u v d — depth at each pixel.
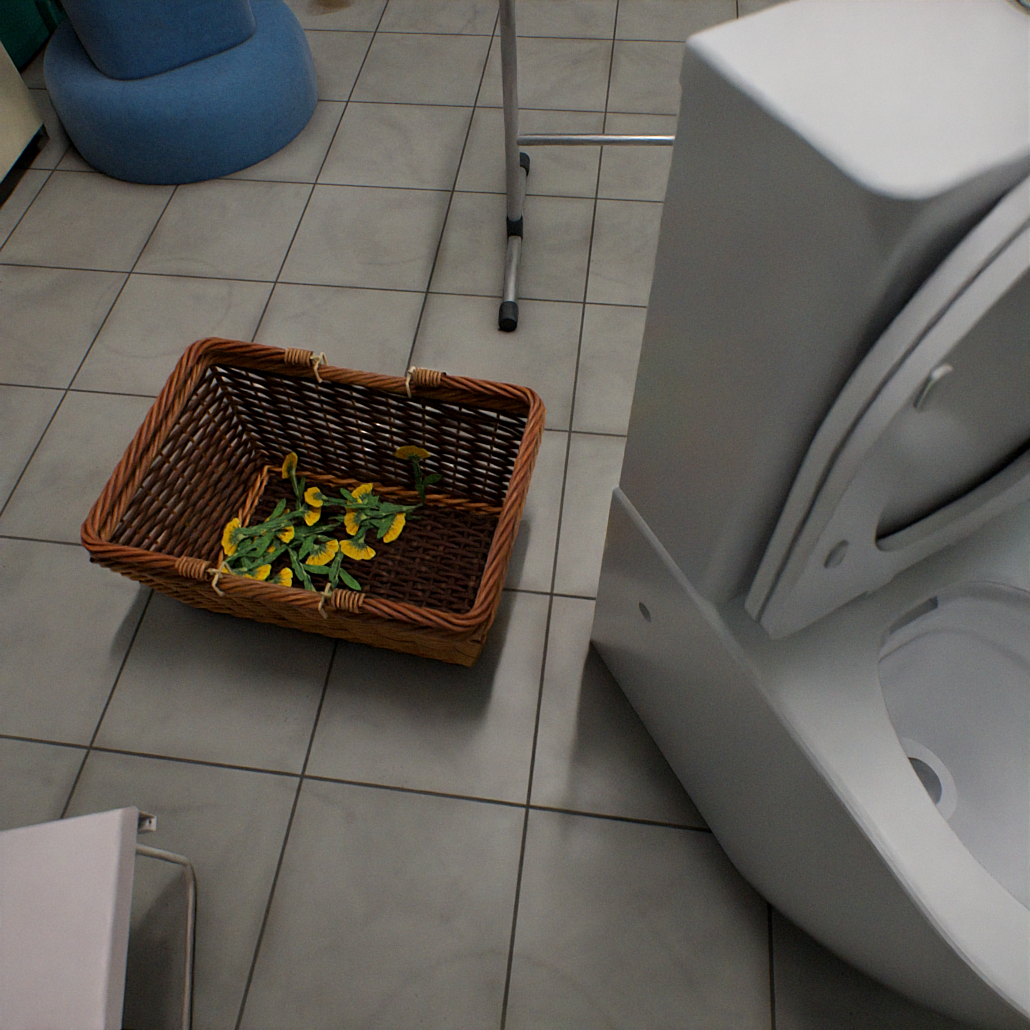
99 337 1.453
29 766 1.048
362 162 1.691
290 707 1.074
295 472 1.251
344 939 0.926
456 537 1.190
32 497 1.273
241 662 1.111
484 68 1.858
